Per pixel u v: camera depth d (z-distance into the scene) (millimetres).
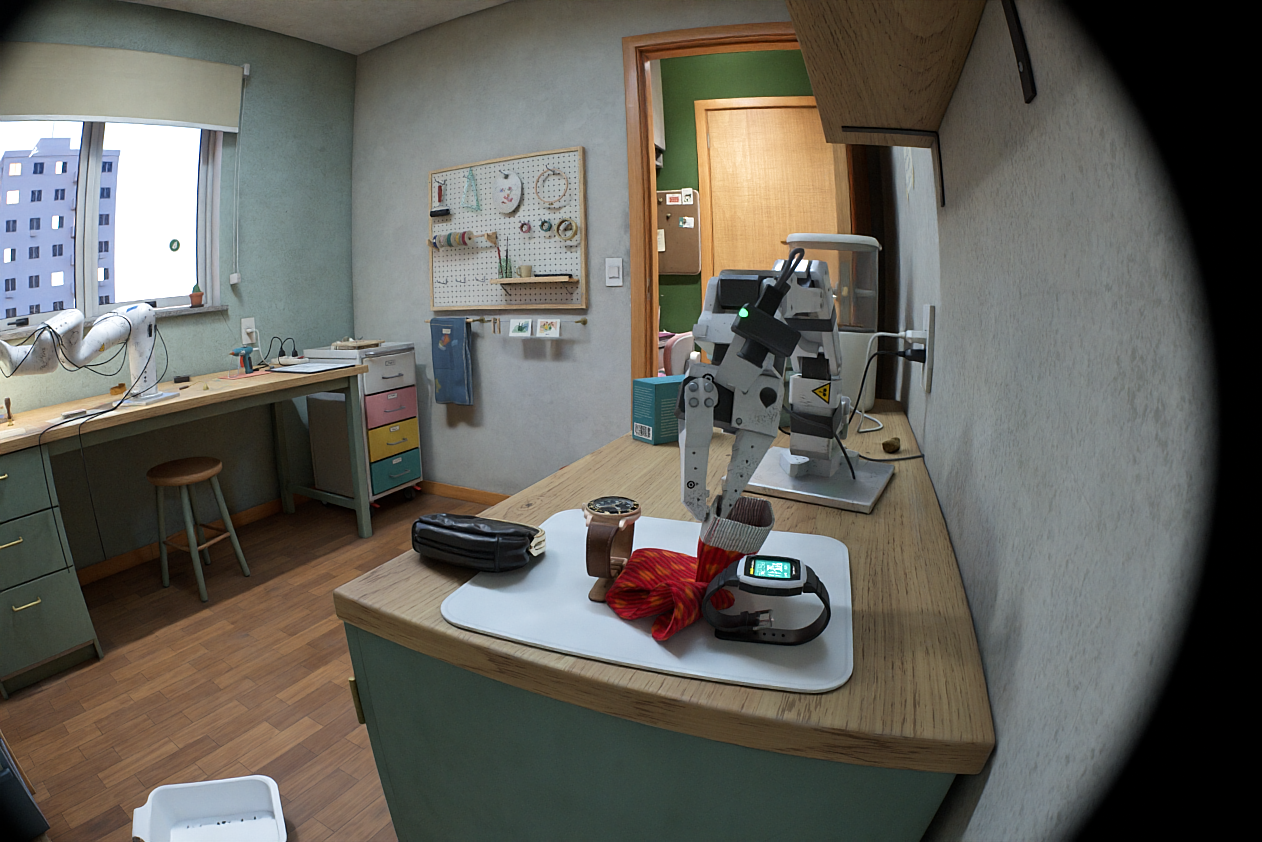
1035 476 244
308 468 2978
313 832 937
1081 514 174
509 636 352
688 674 306
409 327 2977
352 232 3057
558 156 2378
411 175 2794
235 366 2521
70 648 1289
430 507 2911
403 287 2948
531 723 353
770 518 376
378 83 2789
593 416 2576
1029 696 185
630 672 316
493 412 2824
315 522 2688
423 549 456
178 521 2292
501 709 363
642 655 327
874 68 394
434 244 2665
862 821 252
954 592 358
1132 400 133
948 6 252
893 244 1414
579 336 2533
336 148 2854
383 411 2688
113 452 1988
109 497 1976
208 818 906
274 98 2429
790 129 2792
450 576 441
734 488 376
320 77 2645
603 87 2234
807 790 267
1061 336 211
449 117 2621
